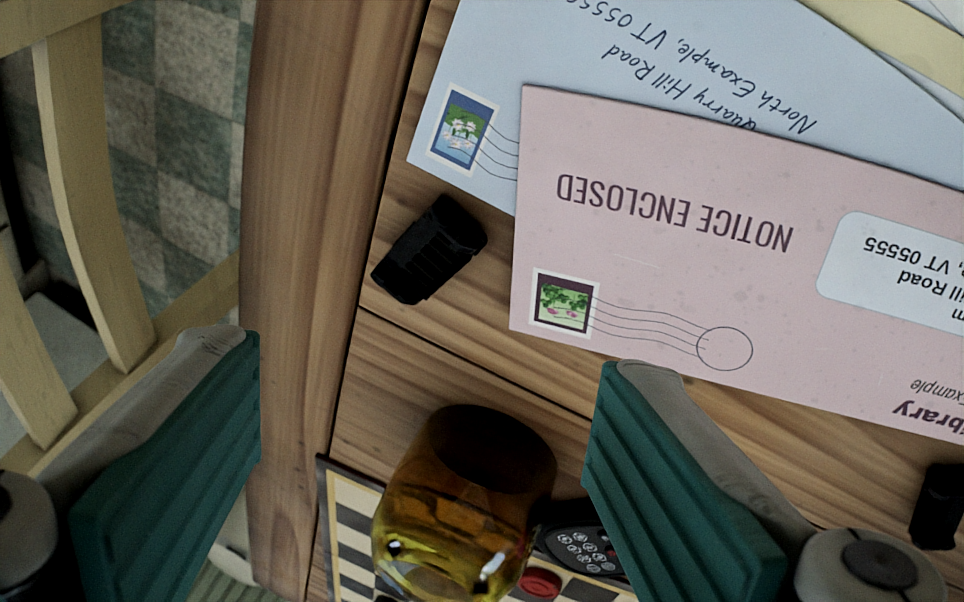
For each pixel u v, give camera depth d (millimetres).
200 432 76
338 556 509
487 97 207
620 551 91
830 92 164
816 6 153
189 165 1375
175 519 67
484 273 265
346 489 422
